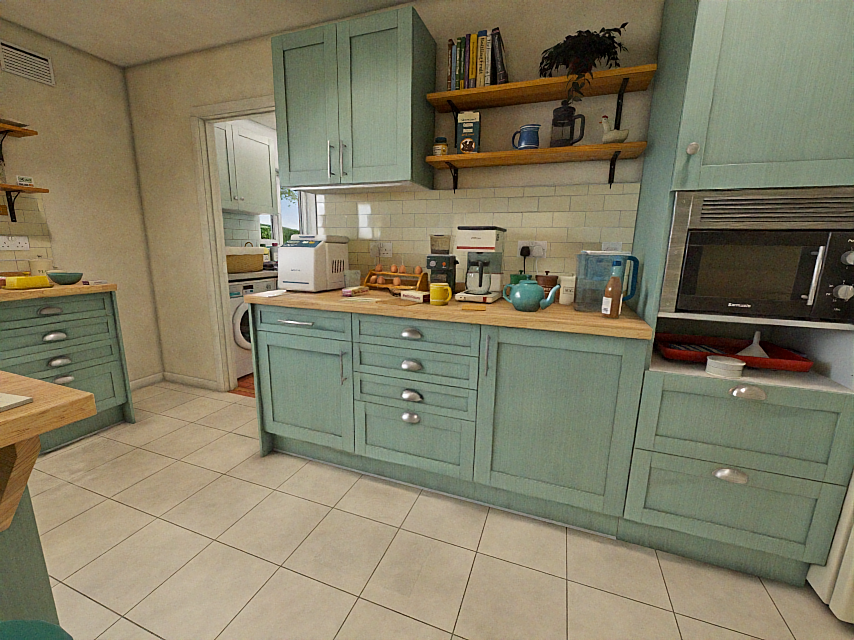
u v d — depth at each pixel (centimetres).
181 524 153.0
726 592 126.9
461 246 166.5
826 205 104.3
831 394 111.3
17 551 73.8
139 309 289.5
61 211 239.6
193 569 132.0
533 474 150.7
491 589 126.5
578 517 153.2
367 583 127.8
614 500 140.2
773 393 116.4
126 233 276.2
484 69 165.1
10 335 180.9
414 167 174.6
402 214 209.5
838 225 104.6
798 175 104.9
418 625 114.0
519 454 151.3
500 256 194.5
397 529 152.5
